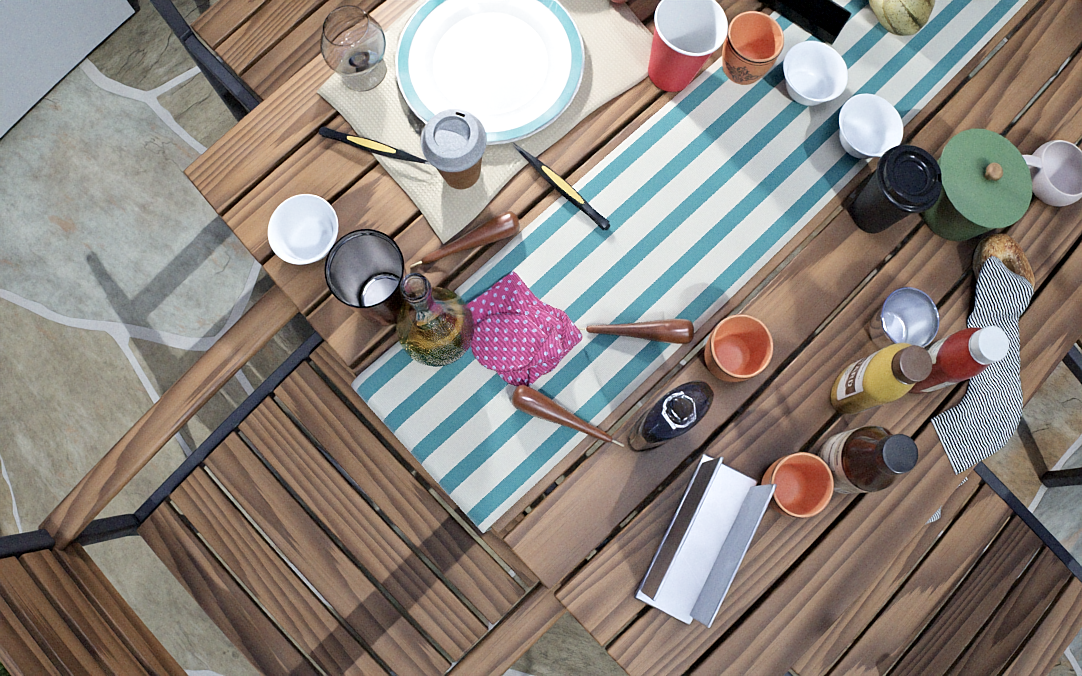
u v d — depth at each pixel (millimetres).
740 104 1151
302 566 1324
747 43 1149
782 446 1069
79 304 1844
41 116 1929
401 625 1310
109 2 1815
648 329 1069
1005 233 1128
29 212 1883
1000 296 1075
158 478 1777
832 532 1050
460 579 1324
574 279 1103
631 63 1158
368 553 1329
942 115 1157
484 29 1161
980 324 1099
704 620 938
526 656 1724
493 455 1058
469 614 1315
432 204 1117
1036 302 1109
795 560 1045
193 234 1877
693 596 1027
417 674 1296
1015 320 1101
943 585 1330
